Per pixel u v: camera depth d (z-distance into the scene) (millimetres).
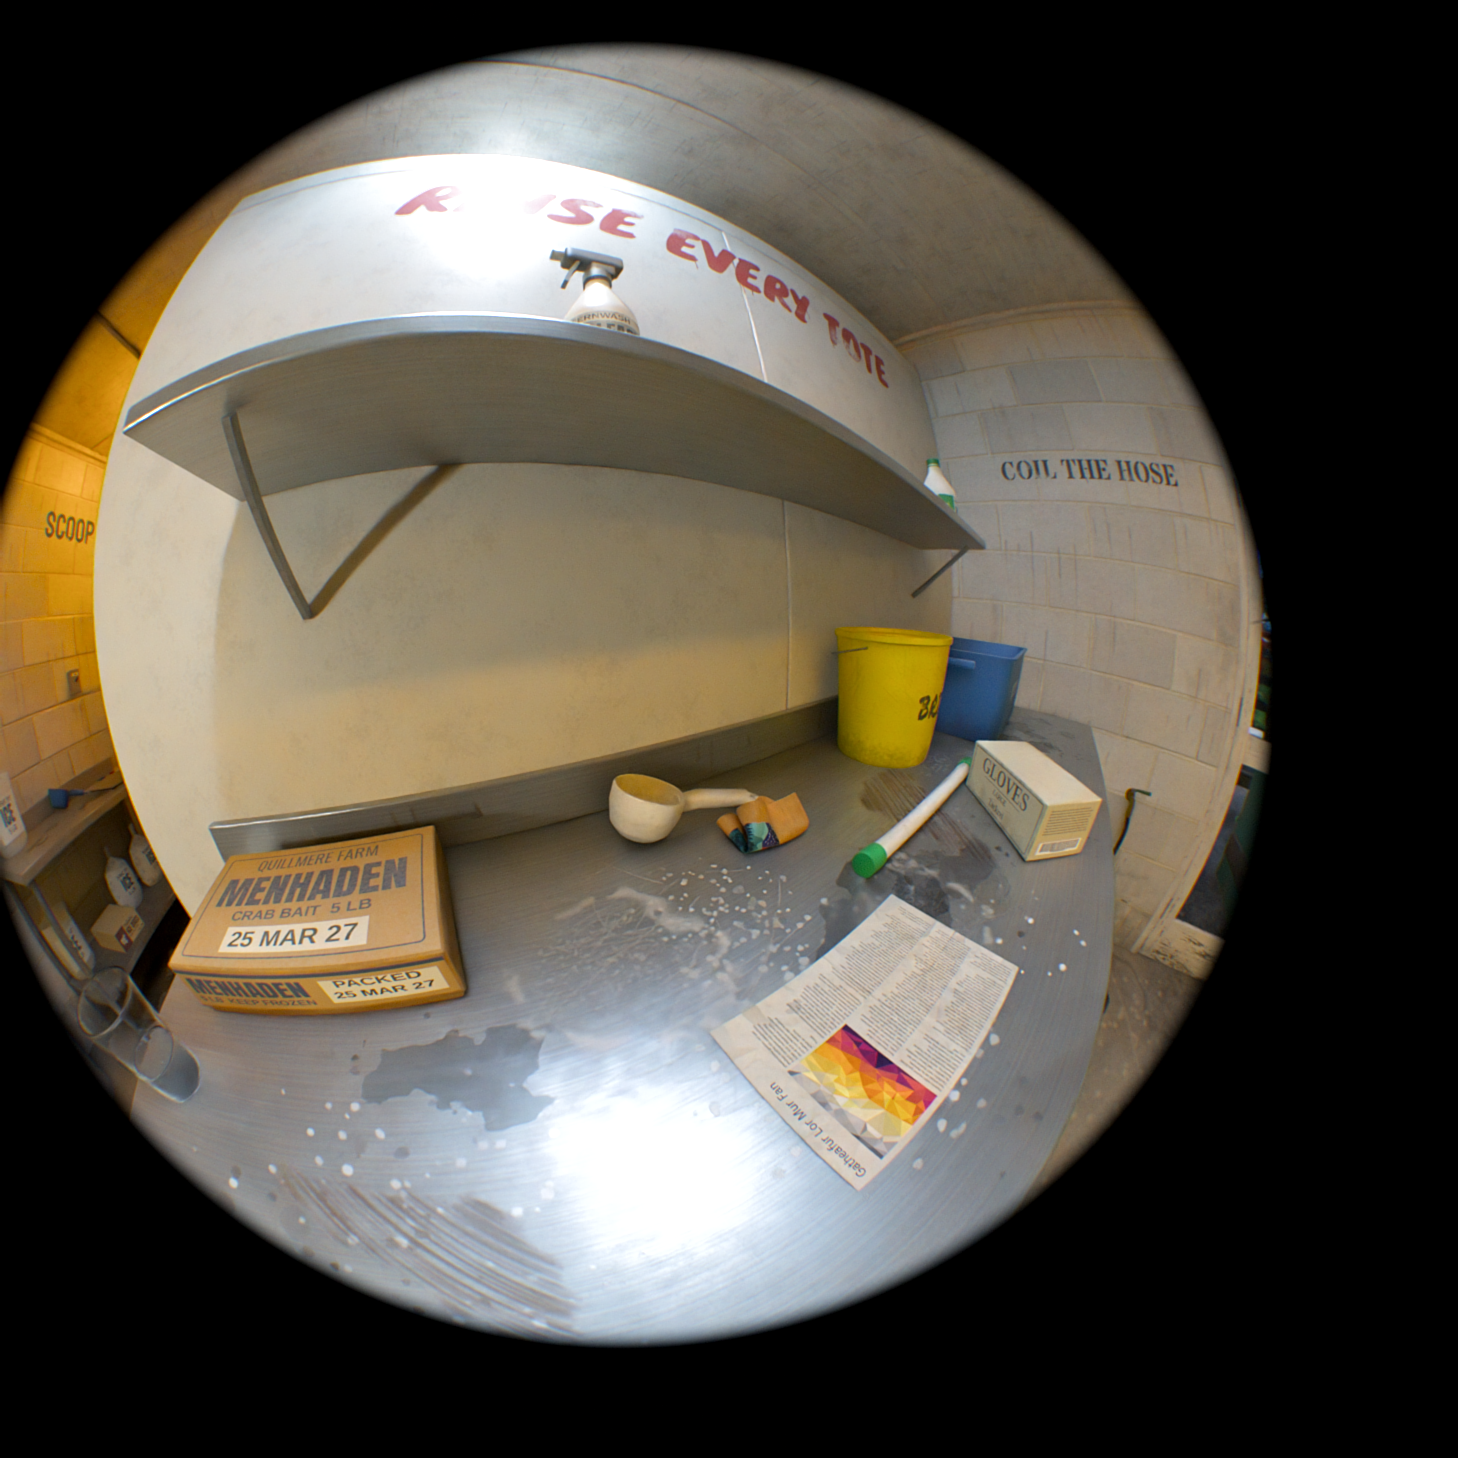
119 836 490
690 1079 150
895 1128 66
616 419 301
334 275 171
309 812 342
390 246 187
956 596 1079
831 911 281
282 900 205
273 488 249
